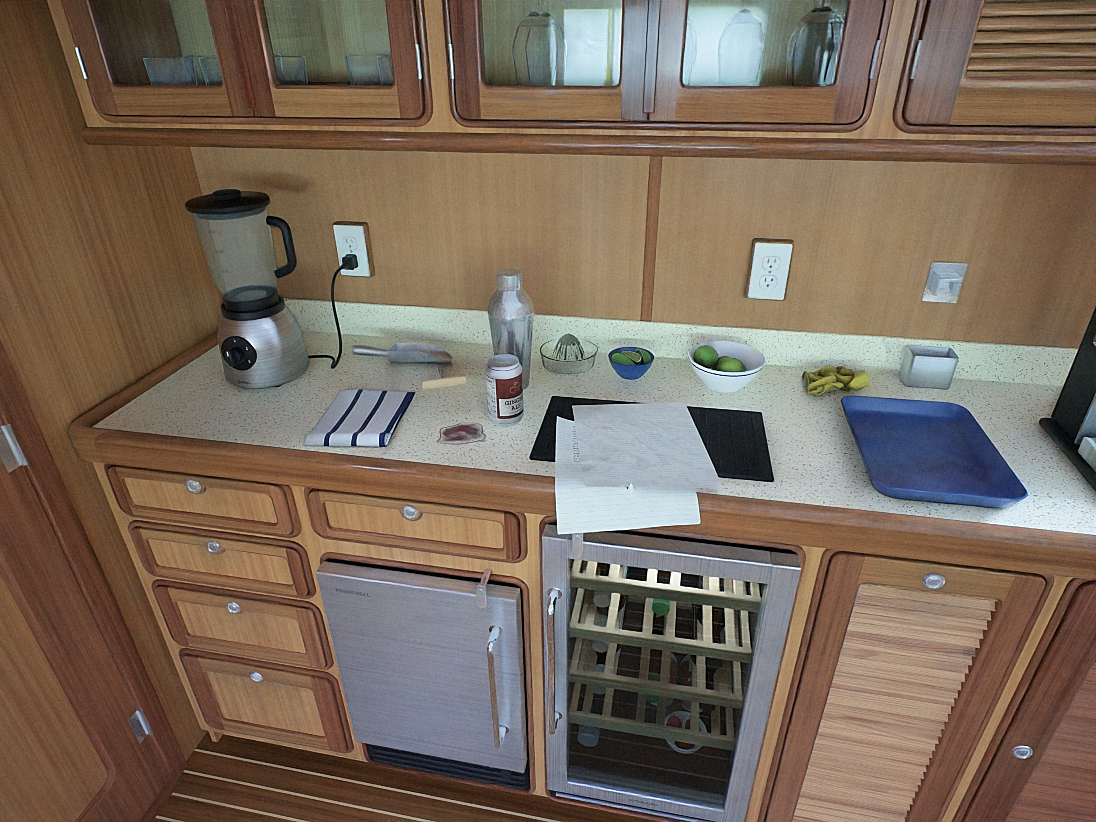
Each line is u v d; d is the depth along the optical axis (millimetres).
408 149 1100
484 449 1180
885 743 1216
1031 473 1099
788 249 1323
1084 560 934
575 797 1477
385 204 1468
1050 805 1203
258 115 1121
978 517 1003
